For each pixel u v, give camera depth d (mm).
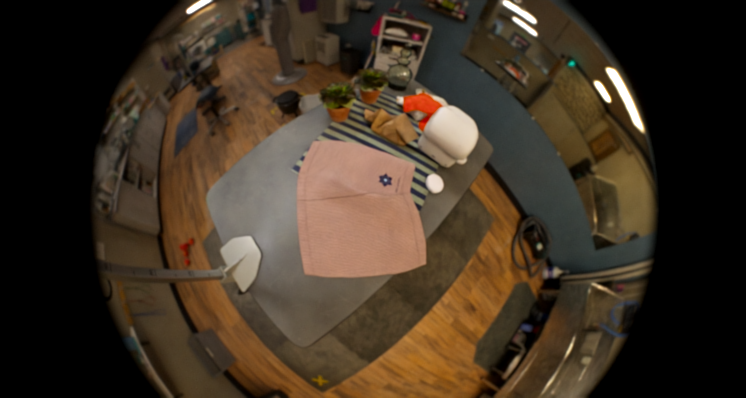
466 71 1013
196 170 1179
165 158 1111
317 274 334
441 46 963
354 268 349
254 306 955
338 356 937
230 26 1881
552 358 399
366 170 416
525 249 1417
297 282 326
